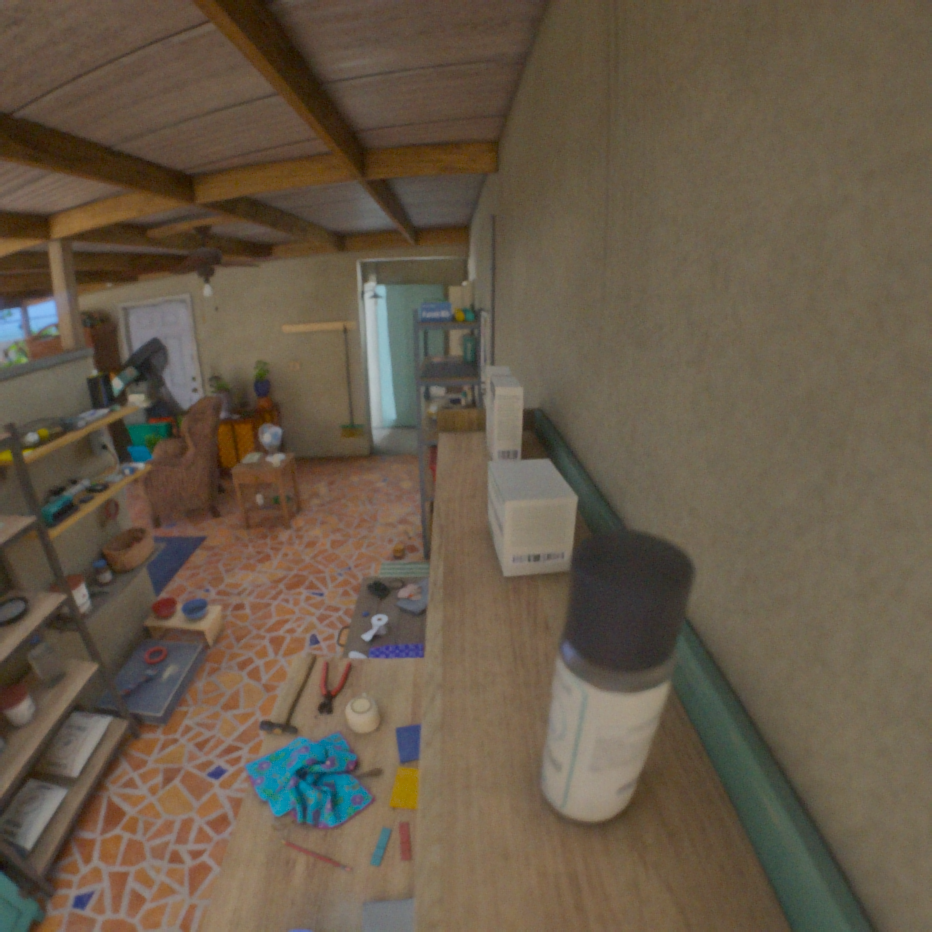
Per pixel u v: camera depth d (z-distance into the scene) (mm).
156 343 5115
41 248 2379
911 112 141
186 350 5230
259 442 5168
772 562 288
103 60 712
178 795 1689
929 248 152
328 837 862
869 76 157
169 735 1986
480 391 3168
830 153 199
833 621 227
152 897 1253
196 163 1605
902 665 175
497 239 1990
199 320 5067
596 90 562
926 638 163
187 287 4908
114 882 1266
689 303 390
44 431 1670
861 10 146
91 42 631
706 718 332
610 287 596
